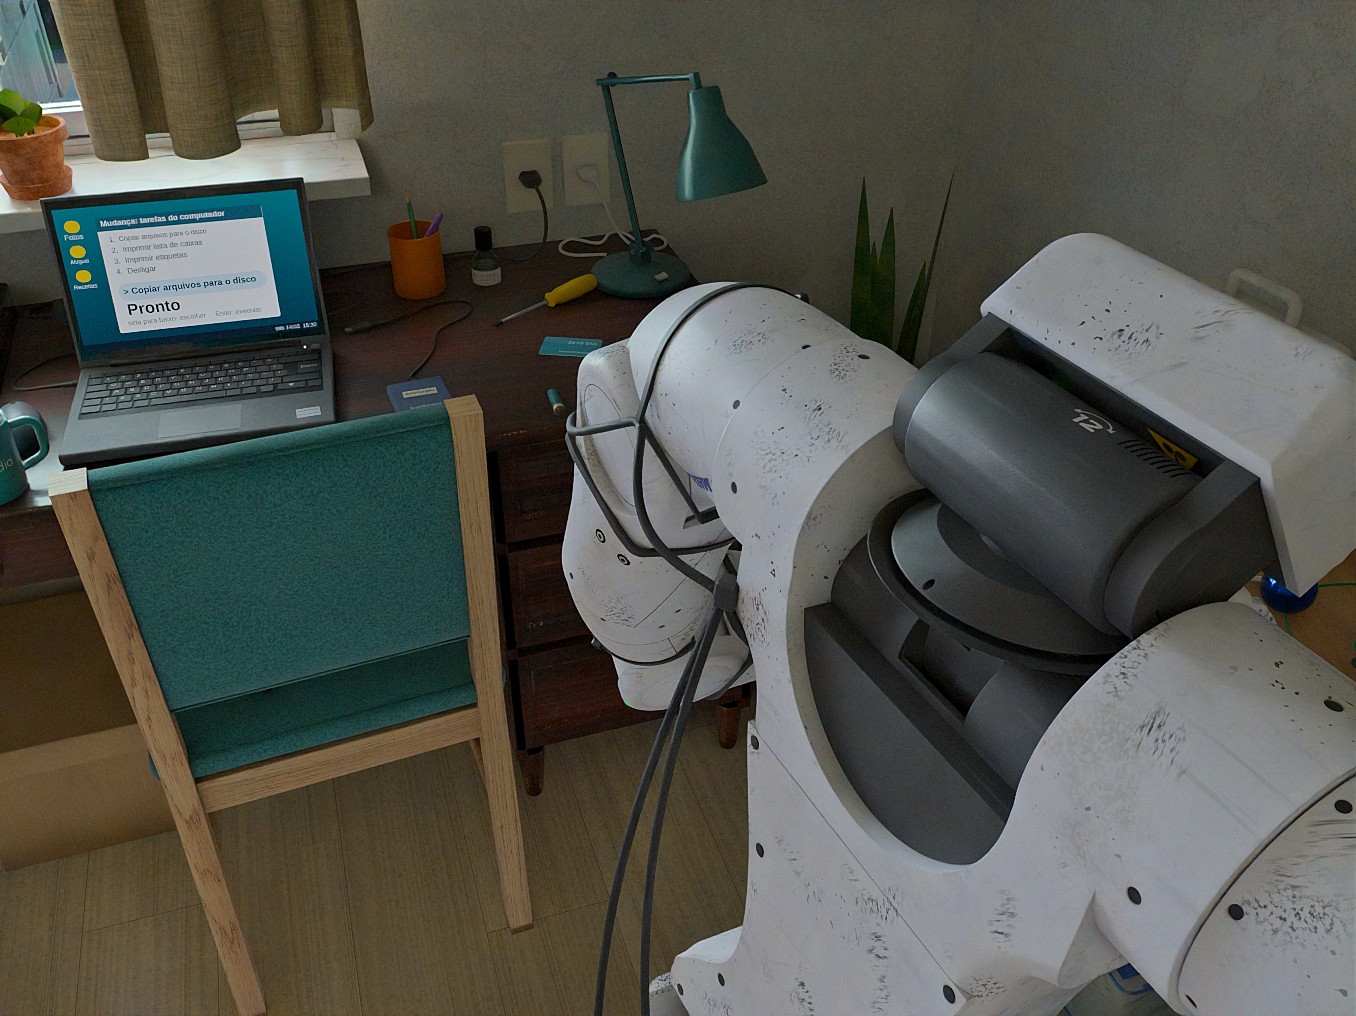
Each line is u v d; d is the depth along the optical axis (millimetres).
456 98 1906
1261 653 328
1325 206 1468
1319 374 334
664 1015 628
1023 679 388
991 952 377
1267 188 1551
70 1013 1695
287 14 1524
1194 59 1633
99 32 1436
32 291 1865
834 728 451
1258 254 1585
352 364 1700
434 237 1831
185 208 1611
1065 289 396
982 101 2141
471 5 1835
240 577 1296
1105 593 346
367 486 1275
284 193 1637
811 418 445
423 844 1940
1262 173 1554
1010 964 372
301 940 1794
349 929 1810
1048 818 341
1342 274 1462
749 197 2167
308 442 1229
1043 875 348
